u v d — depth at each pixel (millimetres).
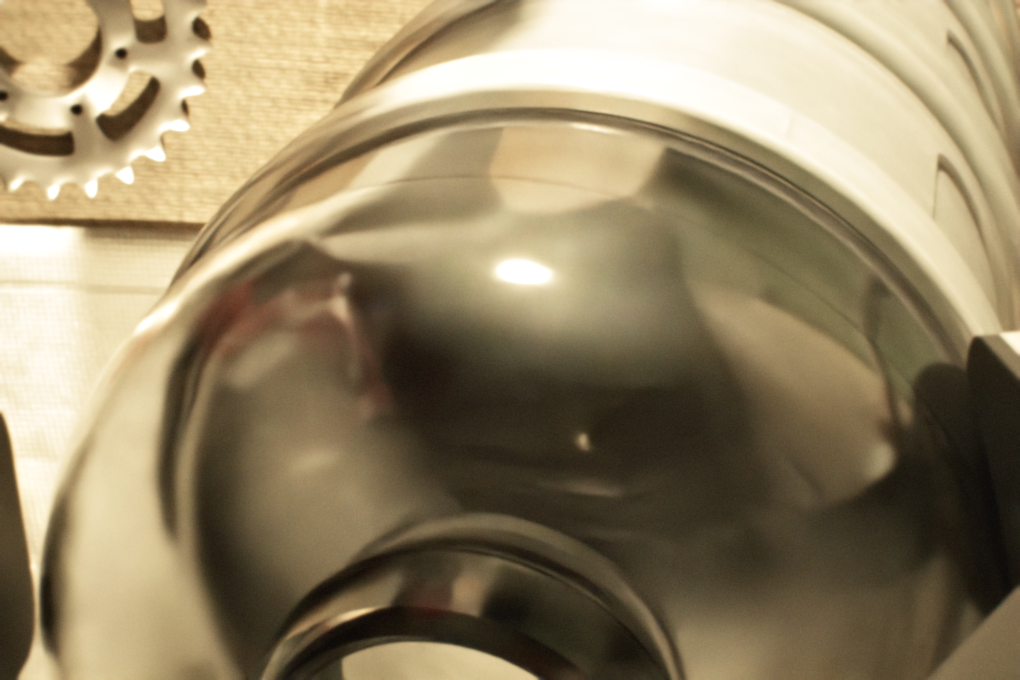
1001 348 142
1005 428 140
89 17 404
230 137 414
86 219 418
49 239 417
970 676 79
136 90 410
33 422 430
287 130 415
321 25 408
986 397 145
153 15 405
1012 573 141
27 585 153
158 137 409
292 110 413
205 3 402
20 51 406
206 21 406
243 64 410
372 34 409
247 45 408
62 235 417
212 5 405
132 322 424
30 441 432
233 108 412
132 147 409
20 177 410
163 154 411
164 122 408
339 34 409
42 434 431
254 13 406
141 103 411
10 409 429
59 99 405
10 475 150
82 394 429
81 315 423
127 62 404
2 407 428
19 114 406
